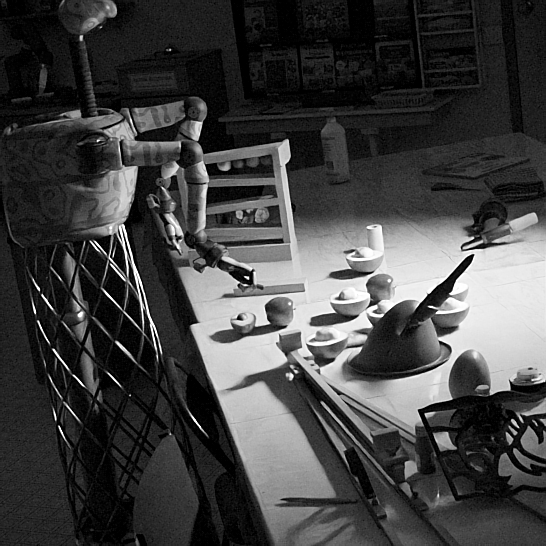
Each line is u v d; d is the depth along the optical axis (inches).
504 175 180.42
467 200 181.54
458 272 124.73
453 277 124.91
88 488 148.56
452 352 128.26
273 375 128.83
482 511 97.19
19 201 137.02
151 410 143.84
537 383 114.08
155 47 322.15
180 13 316.60
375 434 102.73
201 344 140.18
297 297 150.99
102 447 143.87
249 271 135.51
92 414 146.10
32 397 217.55
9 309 266.54
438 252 160.13
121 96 310.28
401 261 158.79
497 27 285.54
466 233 166.39
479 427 101.56
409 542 94.30
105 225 139.35
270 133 301.15
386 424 113.44
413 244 164.91
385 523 95.77
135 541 93.69
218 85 313.98
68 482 147.24
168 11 317.75
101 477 148.04
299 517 100.14
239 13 309.33
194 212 134.95
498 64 288.67
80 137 135.21
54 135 135.11
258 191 195.93
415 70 294.21
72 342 143.74
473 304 140.66
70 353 144.07
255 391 125.51
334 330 130.38
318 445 112.01
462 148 212.59
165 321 245.90
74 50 136.96
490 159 200.44
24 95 325.76
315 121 295.79
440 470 104.47
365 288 150.78
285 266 163.29
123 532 150.45
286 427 116.49
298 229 178.98
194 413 129.39
